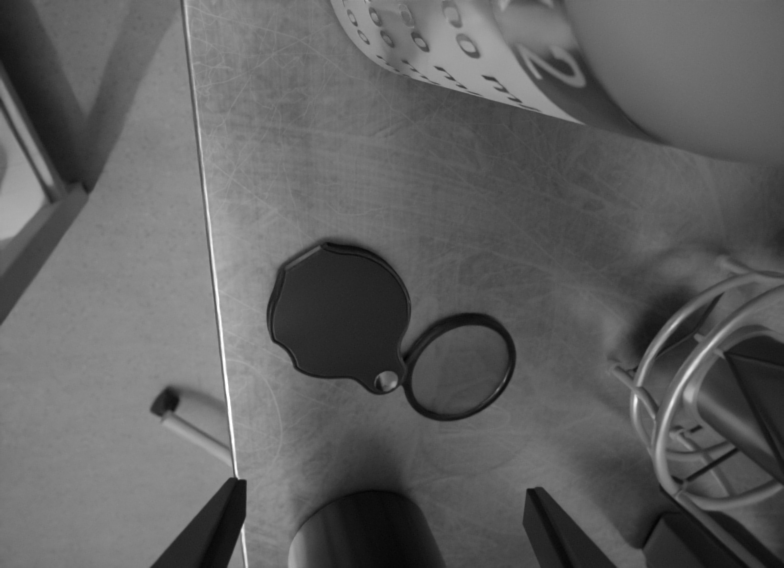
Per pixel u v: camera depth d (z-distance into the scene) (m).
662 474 0.263
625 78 0.067
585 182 0.247
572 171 0.243
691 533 0.345
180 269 1.099
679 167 0.258
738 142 0.068
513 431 0.294
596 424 0.310
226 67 0.188
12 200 0.835
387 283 0.230
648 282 0.280
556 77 0.080
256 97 0.195
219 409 1.246
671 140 0.074
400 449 0.277
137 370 1.155
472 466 0.296
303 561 0.261
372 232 0.227
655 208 0.263
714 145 0.070
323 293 0.223
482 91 0.124
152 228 1.053
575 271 0.264
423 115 0.214
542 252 0.255
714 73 0.059
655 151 0.251
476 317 0.254
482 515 0.313
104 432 1.188
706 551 0.333
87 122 0.955
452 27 0.102
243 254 0.215
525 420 0.294
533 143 0.232
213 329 1.167
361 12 0.155
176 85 0.971
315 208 0.216
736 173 0.269
